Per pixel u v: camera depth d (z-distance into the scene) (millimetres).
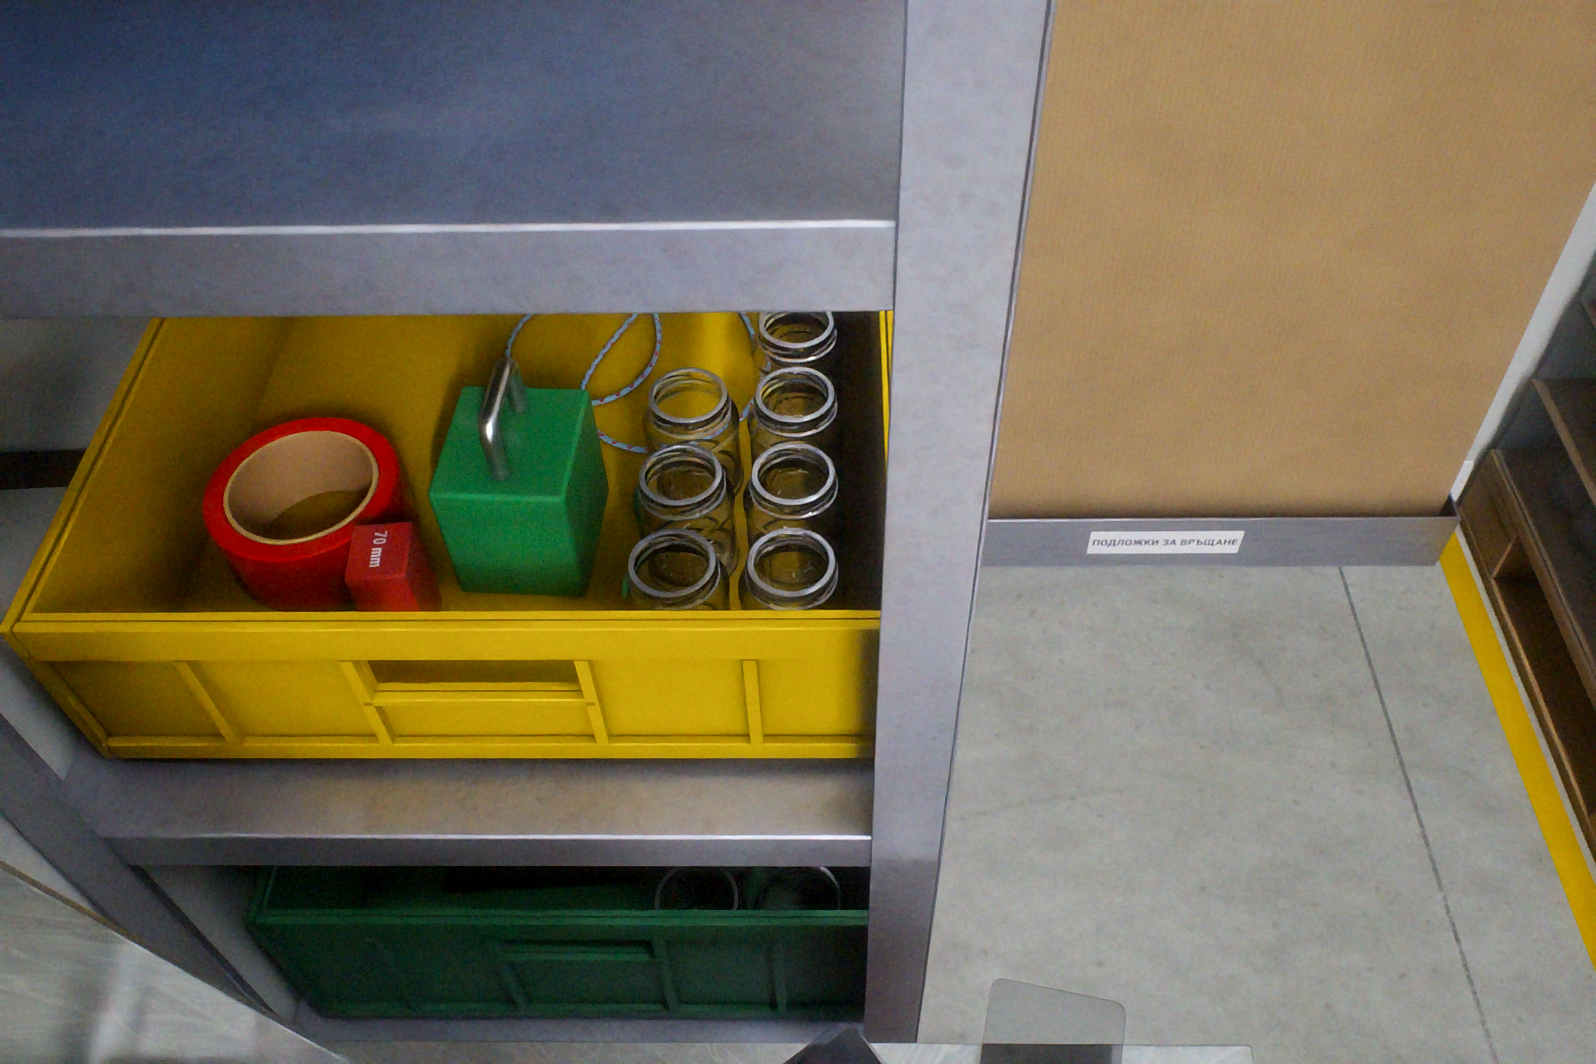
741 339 847
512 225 359
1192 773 1751
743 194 365
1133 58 1423
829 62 407
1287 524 1892
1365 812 1709
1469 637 1878
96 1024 495
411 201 366
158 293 378
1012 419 1798
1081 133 1488
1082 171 1523
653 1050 651
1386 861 1665
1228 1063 640
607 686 613
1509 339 1688
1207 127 1481
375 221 361
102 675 611
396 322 865
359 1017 946
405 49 417
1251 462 1850
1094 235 1585
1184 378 1742
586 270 369
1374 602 1922
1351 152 1500
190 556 729
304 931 821
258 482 735
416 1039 936
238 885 876
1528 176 1519
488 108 395
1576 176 1518
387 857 656
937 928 1624
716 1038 931
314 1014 949
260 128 391
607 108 393
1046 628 1907
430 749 648
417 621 573
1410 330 1680
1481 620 1896
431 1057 651
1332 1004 1553
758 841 637
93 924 423
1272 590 1940
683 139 382
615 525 749
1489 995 1555
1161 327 1681
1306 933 1608
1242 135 1488
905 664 514
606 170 374
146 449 683
